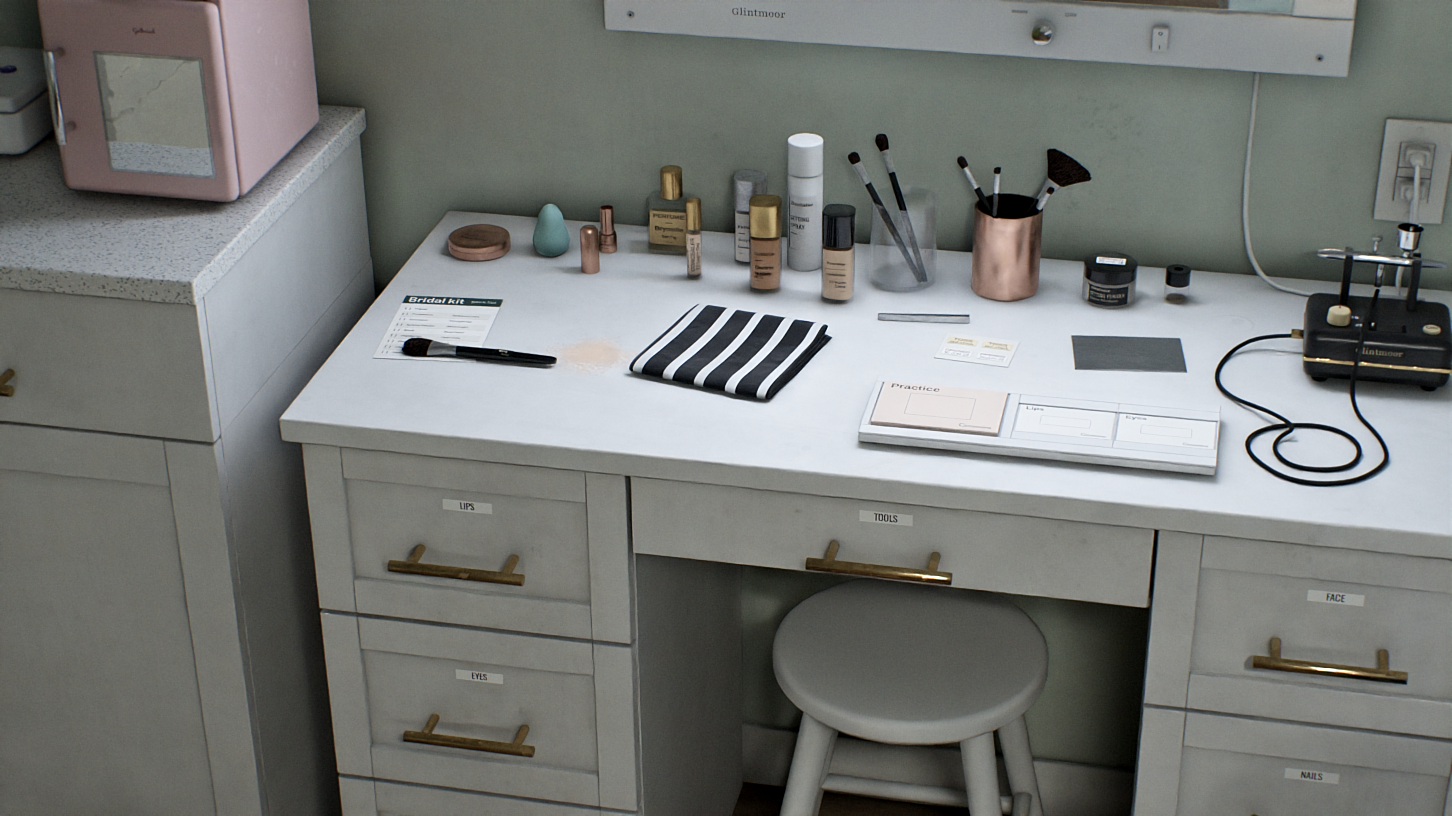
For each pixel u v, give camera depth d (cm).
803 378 236.8
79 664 259.1
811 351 240.9
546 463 226.0
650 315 249.7
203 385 237.1
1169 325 246.7
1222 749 227.1
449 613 239.1
